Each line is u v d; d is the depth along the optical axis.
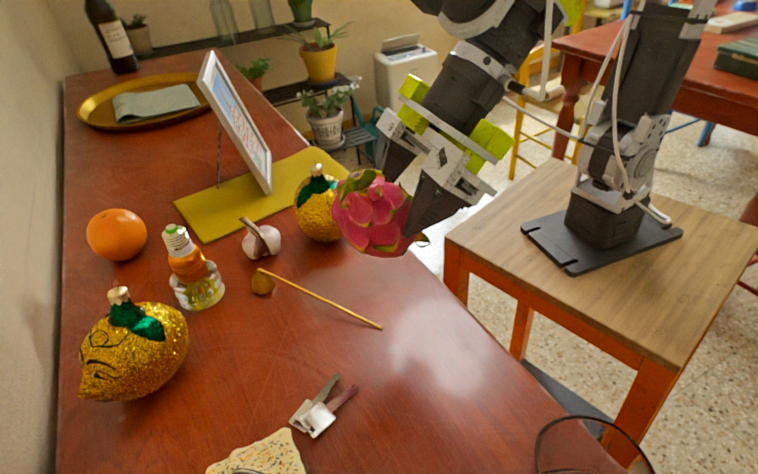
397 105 2.486
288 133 0.979
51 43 1.532
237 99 0.813
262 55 2.358
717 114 1.282
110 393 0.447
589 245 0.672
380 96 2.563
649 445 1.236
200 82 0.647
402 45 2.490
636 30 0.530
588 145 0.593
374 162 2.325
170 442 0.450
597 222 0.643
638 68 0.540
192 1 2.087
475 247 0.701
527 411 0.448
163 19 2.069
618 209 0.616
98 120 1.090
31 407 0.481
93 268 0.666
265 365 0.511
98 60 2.032
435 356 0.504
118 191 0.832
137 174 0.878
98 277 0.649
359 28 2.542
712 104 1.284
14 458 0.420
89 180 0.871
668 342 0.544
